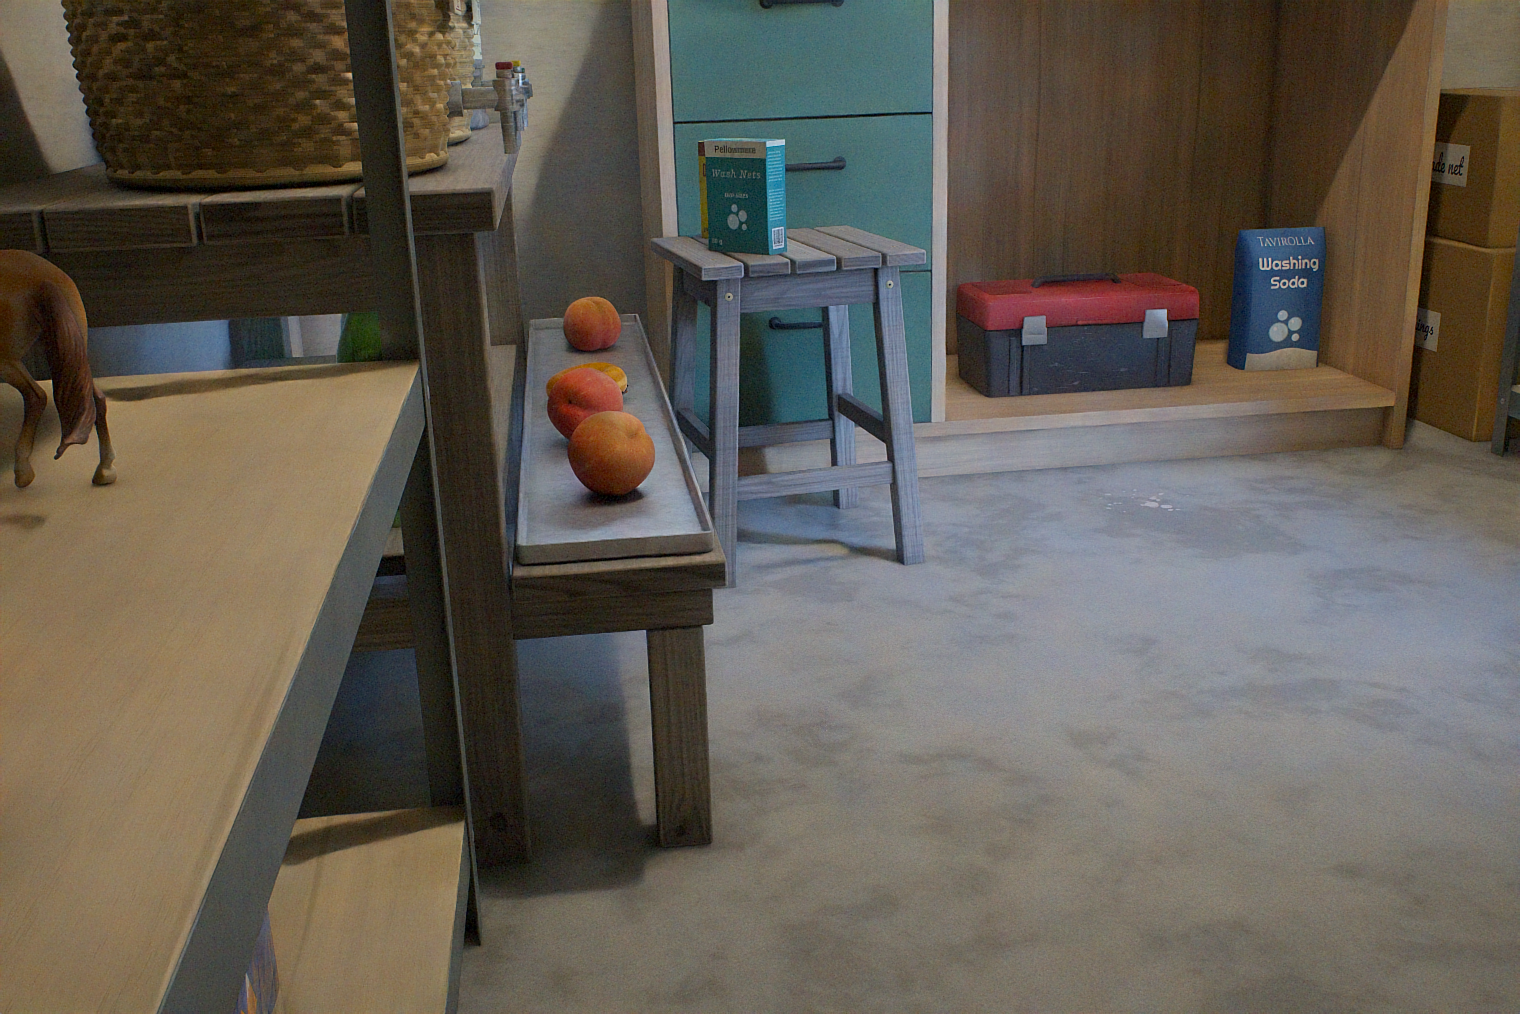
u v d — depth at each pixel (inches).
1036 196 113.86
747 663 69.54
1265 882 50.19
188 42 44.24
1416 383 107.96
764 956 47.06
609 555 49.39
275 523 28.22
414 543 45.02
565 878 51.90
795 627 73.65
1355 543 82.92
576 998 45.27
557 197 109.41
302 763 21.39
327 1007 37.66
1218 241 116.92
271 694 20.57
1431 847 51.96
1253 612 73.57
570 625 50.78
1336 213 105.94
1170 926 47.90
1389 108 98.25
